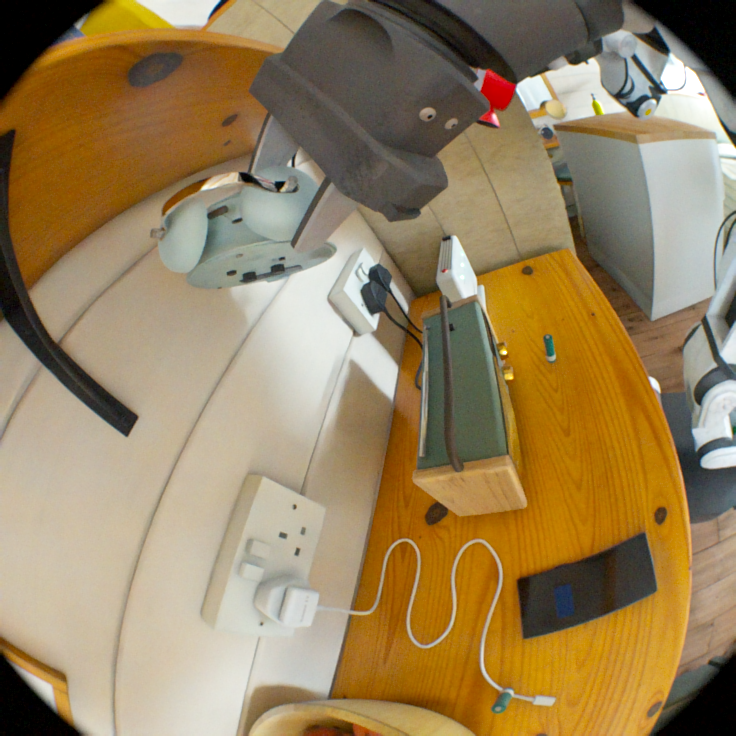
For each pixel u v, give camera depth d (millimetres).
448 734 78
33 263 84
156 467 177
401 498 379
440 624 231
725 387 216
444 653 202
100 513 125
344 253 494
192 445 209
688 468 446
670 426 562
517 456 269
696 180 354
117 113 59
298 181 132
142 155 120
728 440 288
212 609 151
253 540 192
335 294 412
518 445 308
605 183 801
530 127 345
